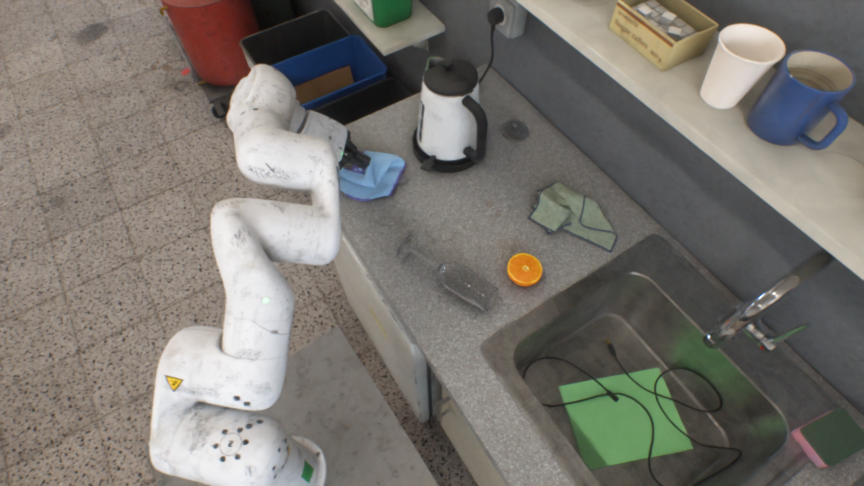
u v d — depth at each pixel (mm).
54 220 2227
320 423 933
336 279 2053
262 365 613
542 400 1062
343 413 942
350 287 1580
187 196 2293
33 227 2208
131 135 2503
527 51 1223
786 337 848
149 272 2080
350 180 1147
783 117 614
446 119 1067
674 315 1008
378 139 1243
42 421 1761
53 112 2598
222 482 620
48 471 1673
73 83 2717
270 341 615
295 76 2032
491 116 1283
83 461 1689
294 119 999
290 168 695
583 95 1122
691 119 677
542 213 1104
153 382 1831
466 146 1140
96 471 1672
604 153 1152
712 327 966
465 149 1139
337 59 2082
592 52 762
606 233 1083
